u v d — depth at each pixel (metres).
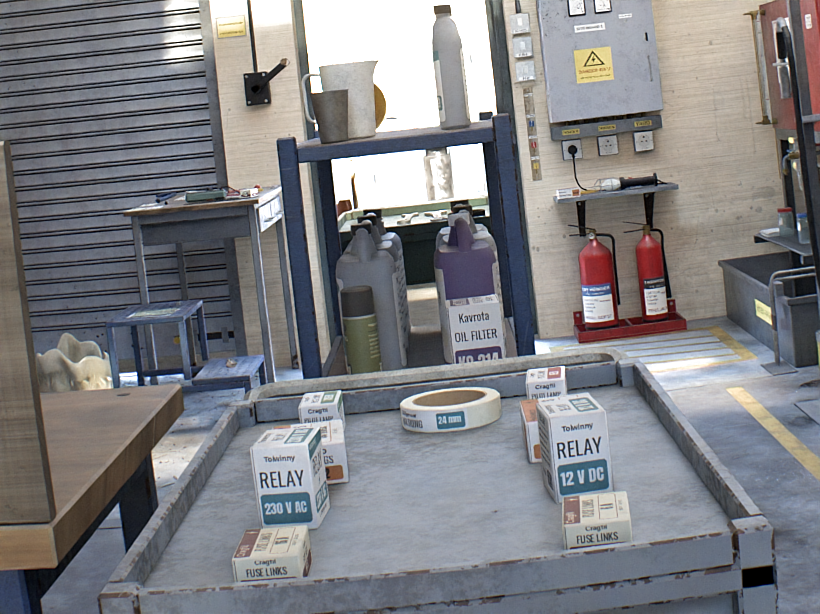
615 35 6.615
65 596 3.424
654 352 6.001
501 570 0.911
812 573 3.052
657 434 1.309
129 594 0.909
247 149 6.736
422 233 3.604
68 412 1.518
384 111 3.073
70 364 5.181
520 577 0.911
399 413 1.537
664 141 6.753
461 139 2.691
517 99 6.761
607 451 1.126
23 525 1.059
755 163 6.748
